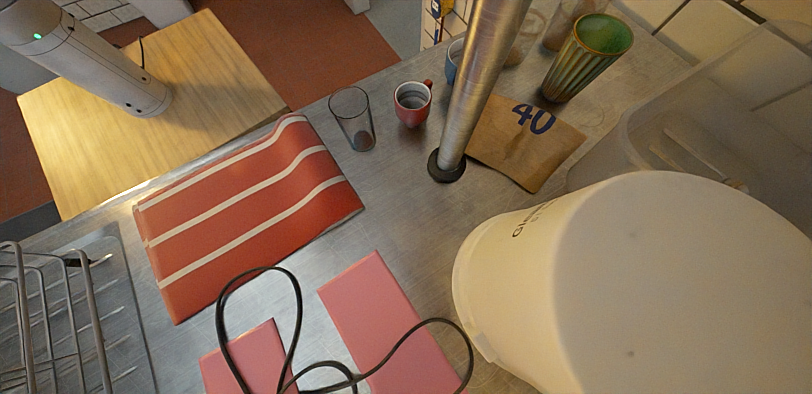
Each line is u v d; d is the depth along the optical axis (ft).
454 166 1.028
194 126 1.351
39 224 4.060
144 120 1.364
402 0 5.851
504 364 0.750
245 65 1.493
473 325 0.788
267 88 1.435
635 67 1.324
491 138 1.029
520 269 0.488
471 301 0.772
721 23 1.217
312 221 1.005
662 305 0.379
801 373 0.349
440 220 1.049
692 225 0.420
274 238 1.007
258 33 5.504
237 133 1.335
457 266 0.951
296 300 0.934
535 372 0.472
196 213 1.039
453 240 1.021
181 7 5.330
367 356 0.878
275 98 1.412
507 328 0.535
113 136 1.331
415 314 0.923
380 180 1.110
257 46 5.376
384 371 0.863
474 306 0.746
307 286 0.963
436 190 1.094
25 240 1.019
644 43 1.381
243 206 1.051
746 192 1.038
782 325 0.369
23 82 4.644
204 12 1.646
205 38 1.567
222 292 0.927
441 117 1.221
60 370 0.890
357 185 1.102
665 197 0.436
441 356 0.878
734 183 1.063
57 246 1.016
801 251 0.405
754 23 1.136
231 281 0.938
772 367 0.352
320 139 1.143
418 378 0.856
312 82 5.046
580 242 0.411
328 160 1.085
